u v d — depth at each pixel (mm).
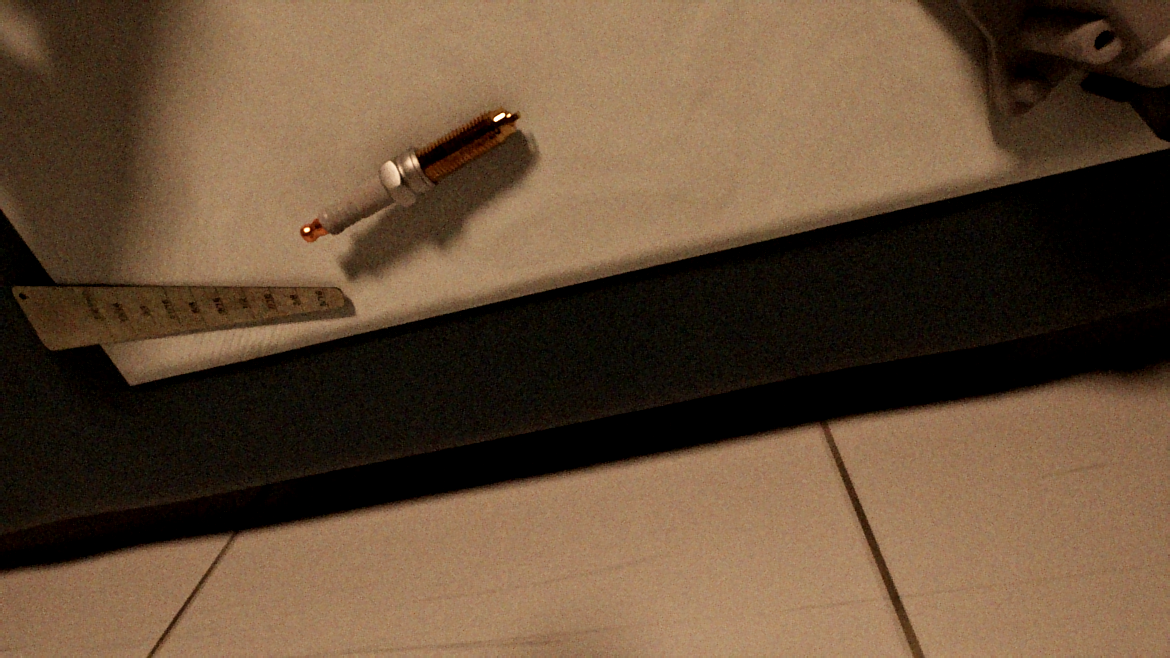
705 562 249
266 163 210
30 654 307
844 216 211
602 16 185
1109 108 191
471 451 353
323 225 204
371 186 200
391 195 198
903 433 280
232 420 267
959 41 184
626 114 198
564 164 206
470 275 227
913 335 238
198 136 207
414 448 275
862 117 196
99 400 264
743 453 296
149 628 300
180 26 191
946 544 229
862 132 198
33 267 235
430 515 316
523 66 193
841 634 211
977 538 228
